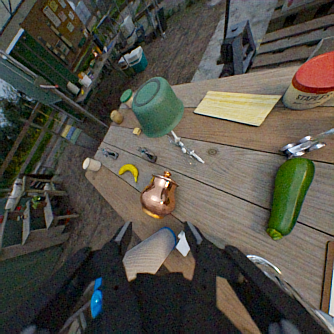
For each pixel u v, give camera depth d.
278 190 0.222
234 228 0.263
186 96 0.483
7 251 1.334
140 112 0.403
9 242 1.625
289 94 0.260
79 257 0.068
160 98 0.367
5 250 1.315
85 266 0.068
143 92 0.419
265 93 0.319
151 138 0.517
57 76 2.739
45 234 1.627
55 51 2.711
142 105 0.391
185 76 1.667
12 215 1.829
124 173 0.541
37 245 1.587
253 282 0.053
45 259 1.693
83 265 0.065
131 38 3.077
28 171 5.263
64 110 3.070
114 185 0.553
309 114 0.255
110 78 3.586
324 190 0.210
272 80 0.320
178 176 0.383
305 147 0.225
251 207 0.258
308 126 0.249
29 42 2.245
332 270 0.177
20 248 1.432
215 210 0.294
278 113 0.287
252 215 0.253
